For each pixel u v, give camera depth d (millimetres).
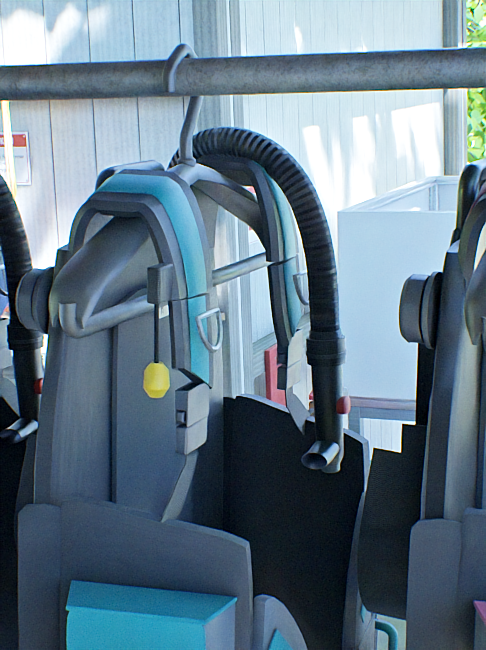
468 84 1132
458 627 1033
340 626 1454
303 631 1480
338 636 1457
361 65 1158
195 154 1371
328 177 4596
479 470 1109
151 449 1301
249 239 3955
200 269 1152
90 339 1185
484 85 1129
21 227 1470
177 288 1120
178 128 3697
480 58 1120
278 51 4121
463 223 1096
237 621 1122
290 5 4199
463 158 6084
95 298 1063
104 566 1135
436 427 1031
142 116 3730
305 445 1441
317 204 1324
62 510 1138
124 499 1258
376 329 4214
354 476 1415
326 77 1171
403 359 4200
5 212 1460
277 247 1321
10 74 1290
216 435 1475
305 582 1468
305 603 1472
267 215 1316
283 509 1468
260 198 1316
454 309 1031
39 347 1492
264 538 1487
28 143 3879
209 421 1451
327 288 1333
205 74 1213
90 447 1202
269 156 1327
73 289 1065
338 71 1166
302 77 1179
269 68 1189
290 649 1170
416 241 4111
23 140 3882
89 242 1116
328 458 1340
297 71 1180
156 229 1115
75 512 1134
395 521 1132
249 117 3931
